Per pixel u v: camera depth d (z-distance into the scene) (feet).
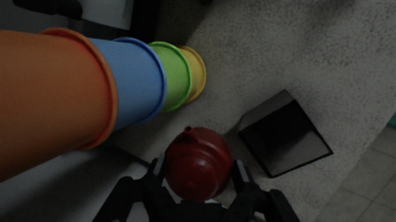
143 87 0.480
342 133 0.839
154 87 0.534
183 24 0.957
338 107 0.818
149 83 0.507
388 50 0.712
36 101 0.246
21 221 0.825
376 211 3.533
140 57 0.505
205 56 0.962
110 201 0.405
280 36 0.824
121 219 0.411
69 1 0.691
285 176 0.981
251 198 0.448
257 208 0.481
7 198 0.898
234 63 0.922
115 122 0.388
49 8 0.631
